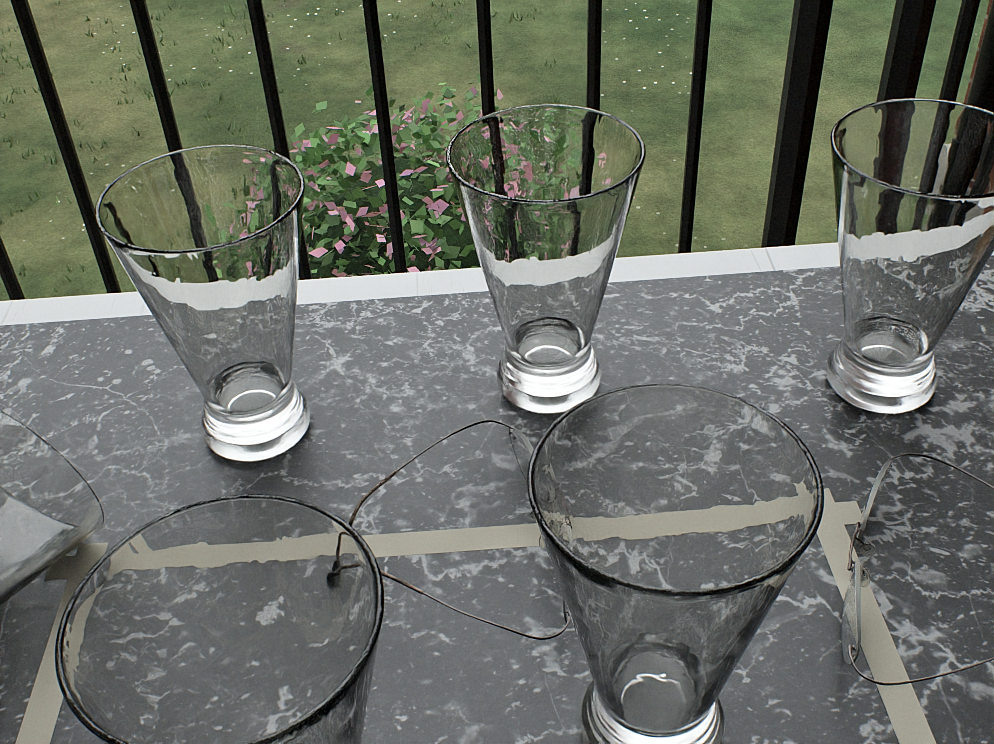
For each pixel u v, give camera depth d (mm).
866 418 584
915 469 554
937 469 554
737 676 467
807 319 651
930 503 537
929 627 482
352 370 631
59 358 650
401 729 454
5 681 479
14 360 650
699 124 1234
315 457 578
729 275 688
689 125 1236
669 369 621
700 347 635
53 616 505
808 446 570
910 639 477
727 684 464
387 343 649
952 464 556
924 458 560
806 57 1178
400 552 526
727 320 653
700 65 1187
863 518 496
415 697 465
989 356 619
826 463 560
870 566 509
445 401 608
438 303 677
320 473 569
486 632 489
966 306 654
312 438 589
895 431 576
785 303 663
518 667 474
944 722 446
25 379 637
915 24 1162
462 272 707
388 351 643
